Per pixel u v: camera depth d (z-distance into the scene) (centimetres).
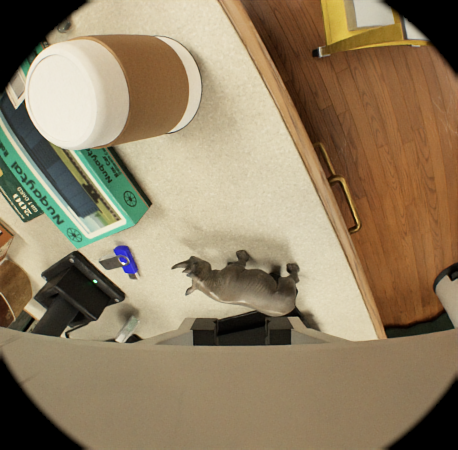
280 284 22.3
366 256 137.2
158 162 20.9
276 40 83.8
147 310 35.1
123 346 5.4
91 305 29.6
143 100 10.2
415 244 127.6
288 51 85.4
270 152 19.1
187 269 23.9
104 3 13.8
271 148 18.9
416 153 99.7
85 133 8.8
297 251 24.6
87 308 28.9
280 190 20.9
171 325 36.6
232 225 23.8
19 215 27.2
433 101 85.9
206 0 13.6
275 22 80.1
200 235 25.1
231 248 25.6
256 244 24.8
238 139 18.8
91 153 17.9
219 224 23.9
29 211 26.5
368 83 87.4
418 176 105.5
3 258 32.7
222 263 27.1
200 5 13.8
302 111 97.7
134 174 21.9
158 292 32.0
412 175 105.8
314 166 19.2
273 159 19.4
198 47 15.3
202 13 14.1
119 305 35.5
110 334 42.2
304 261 25.3
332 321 30.8
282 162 19.4
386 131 96.8
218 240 25.2
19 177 18.9
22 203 25.9
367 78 86.4
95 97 8.0
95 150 18.3
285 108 17.0
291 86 92.7
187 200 22.8
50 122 8.8
